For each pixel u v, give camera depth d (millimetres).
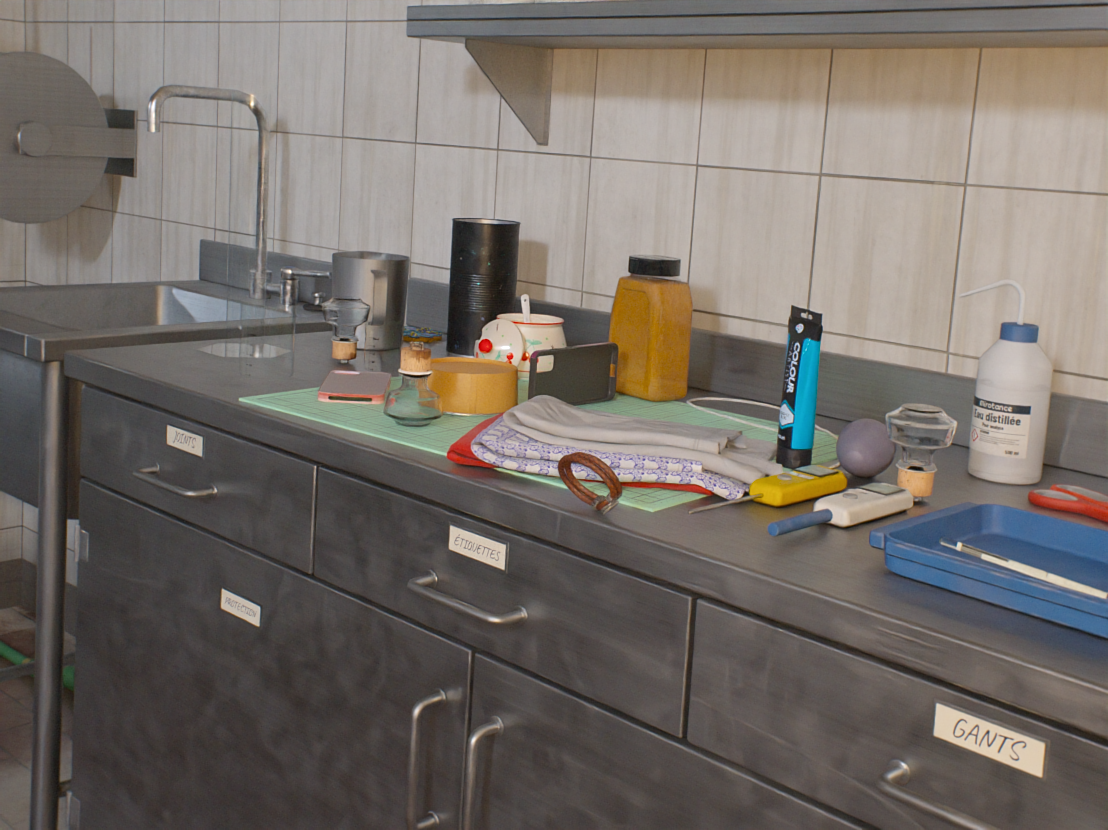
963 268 1665
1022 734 985
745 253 1884
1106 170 1543
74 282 3203
